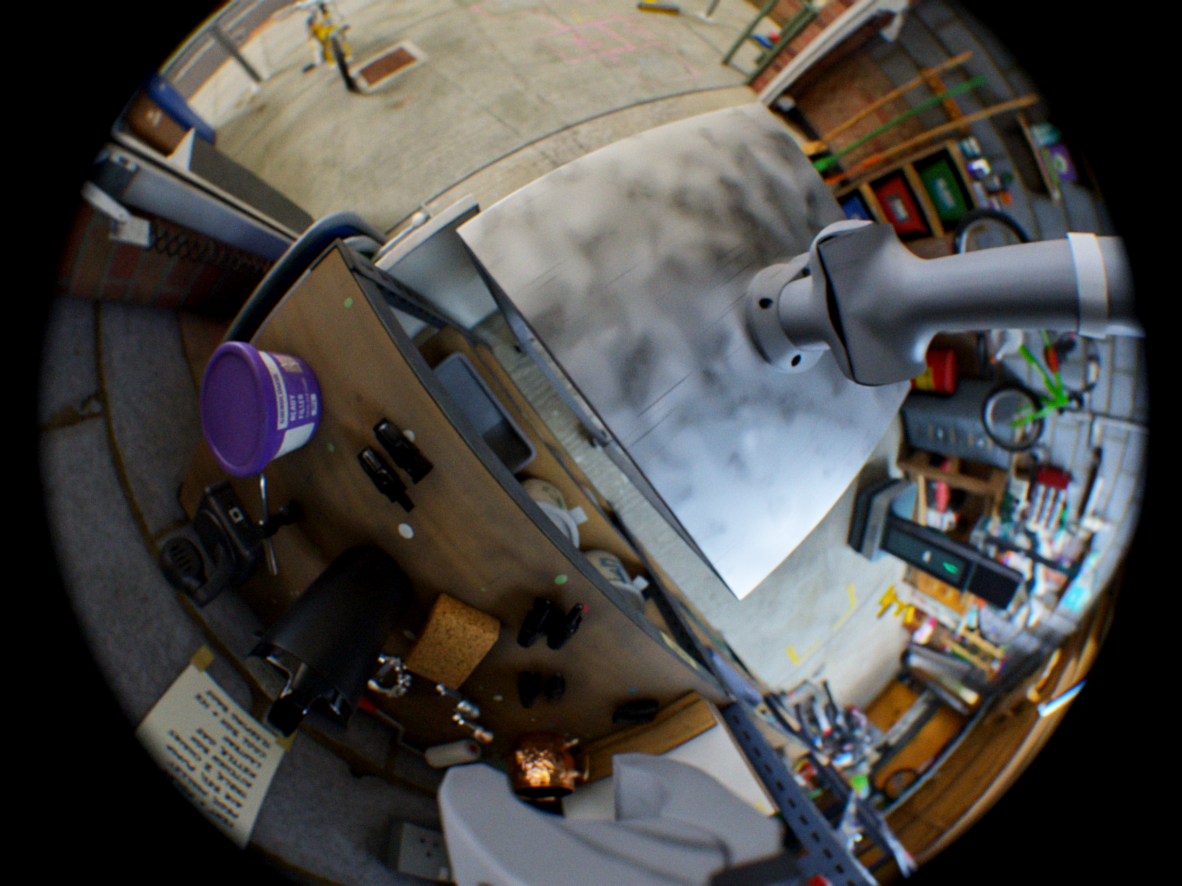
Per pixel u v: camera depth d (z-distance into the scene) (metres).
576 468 1.082
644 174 0.224
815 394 0.279
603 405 0.242
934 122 0.422
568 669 0.281
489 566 0.252
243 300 0.410
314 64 0.495
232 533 0.164
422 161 0.922
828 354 0.278
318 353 0.205
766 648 1.566
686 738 0.266
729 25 0.991
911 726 1.809
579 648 0.279
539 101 0.959
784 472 0.282
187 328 0.257
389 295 0.348
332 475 0.218
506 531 0.251
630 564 0.754
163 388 0.183
